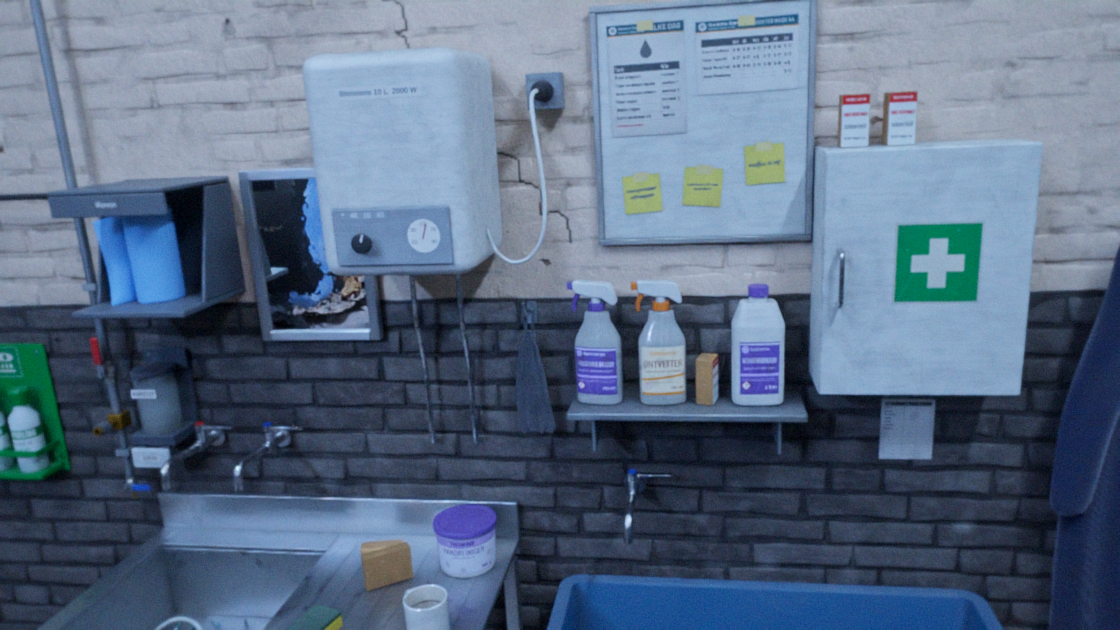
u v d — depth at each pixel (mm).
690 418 1607
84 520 2086
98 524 2079
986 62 1506
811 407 1722
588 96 1627
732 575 1850
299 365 1875
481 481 1886
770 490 1789
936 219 1449
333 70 1415
